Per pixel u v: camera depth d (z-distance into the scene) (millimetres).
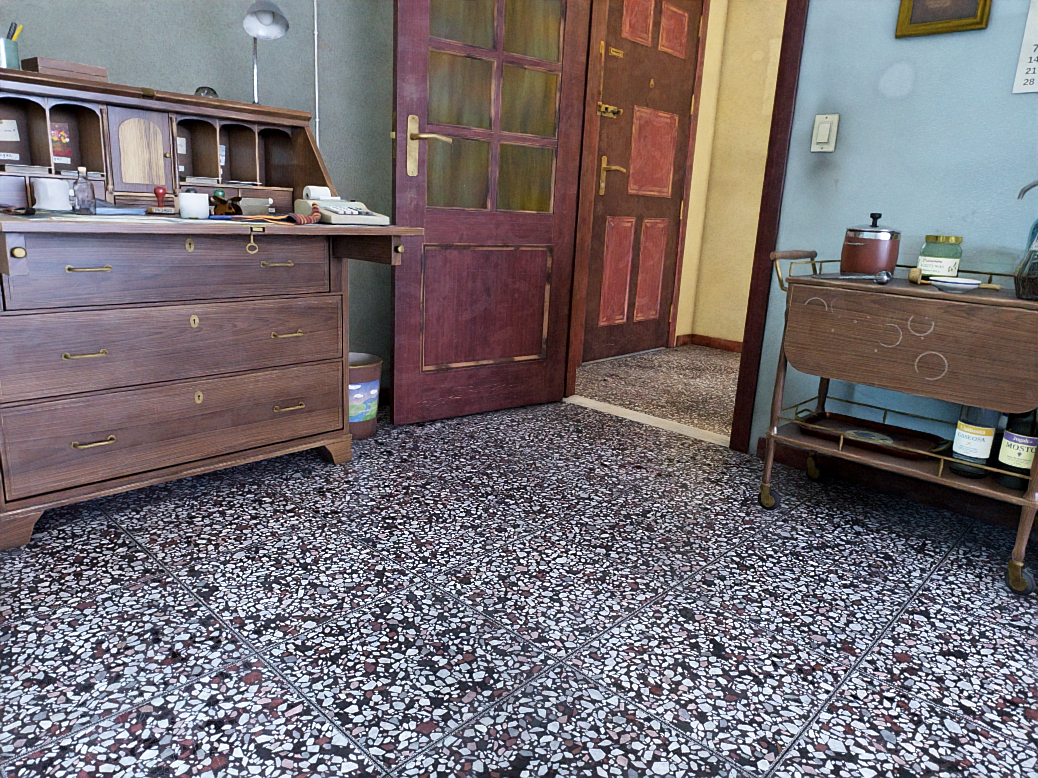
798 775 1102
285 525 1842
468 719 1185
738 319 4490
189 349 1865
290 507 1949
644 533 1904
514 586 1605
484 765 1089
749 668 1357
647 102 3876
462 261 2698
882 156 2160
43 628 1366
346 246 2065
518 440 2604
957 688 1331
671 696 1267
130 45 2040
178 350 1845
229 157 2287
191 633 1375
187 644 1341
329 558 1686
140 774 1039
